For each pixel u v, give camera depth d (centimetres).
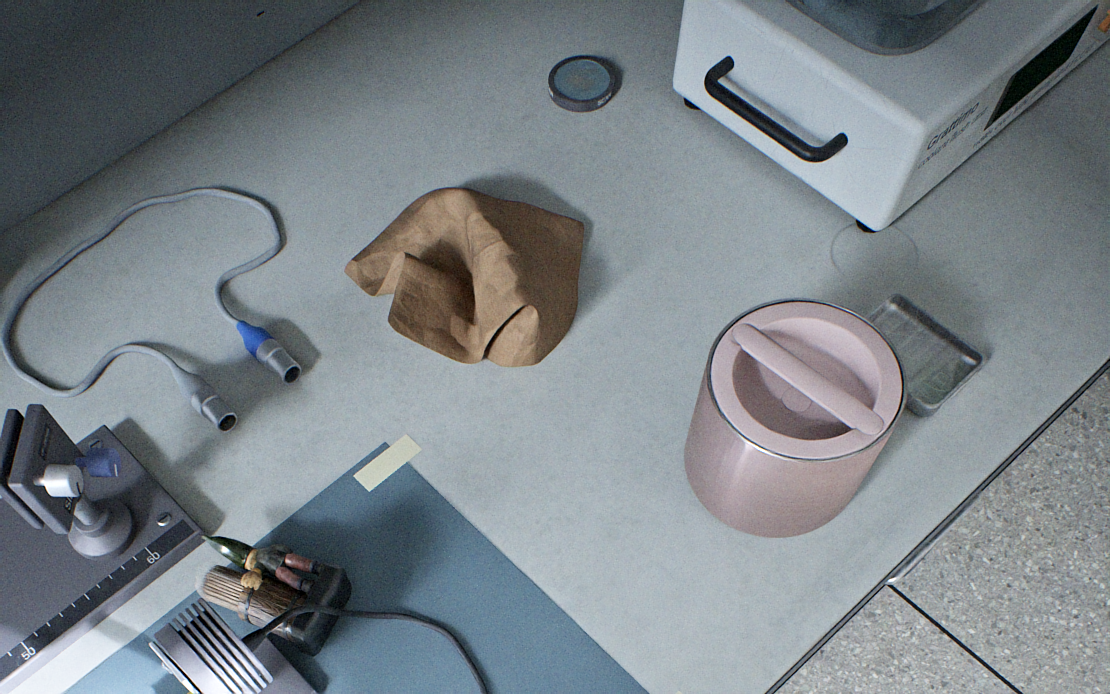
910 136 61.7
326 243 71.7
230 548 59.1
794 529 60.0
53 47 66.0
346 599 60.9
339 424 66.1
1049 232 70.0
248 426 66.3
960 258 69.4
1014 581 158.3
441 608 61.0
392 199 73.0
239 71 77.2
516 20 79.4
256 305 69.9
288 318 69.4
